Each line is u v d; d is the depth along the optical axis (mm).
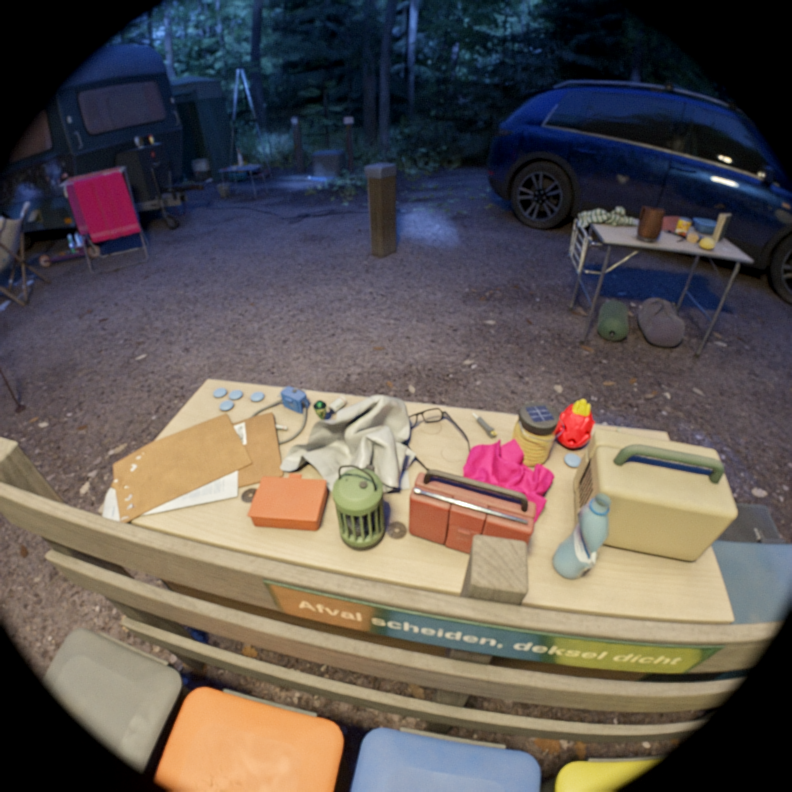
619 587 646
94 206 3500
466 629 409
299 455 887
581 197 3951
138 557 497
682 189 3280
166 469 863
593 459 697
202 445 921
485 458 880
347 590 418
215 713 590
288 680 796
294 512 737
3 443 548
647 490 608
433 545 725
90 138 3811
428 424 976
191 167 7943
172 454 899
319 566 698
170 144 5123
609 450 678
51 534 546
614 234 2171
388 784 515
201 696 613
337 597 421
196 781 499
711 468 594
